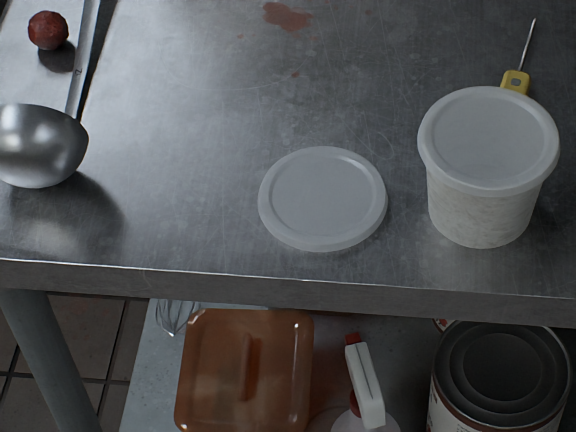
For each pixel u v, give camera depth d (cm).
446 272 84.1
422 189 89.1
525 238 85.8
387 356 150.0
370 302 85.5
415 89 96.0
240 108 95.2
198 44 100.2
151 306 156.2
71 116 94.6
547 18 100.9
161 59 99.2
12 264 86.6
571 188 88.7
